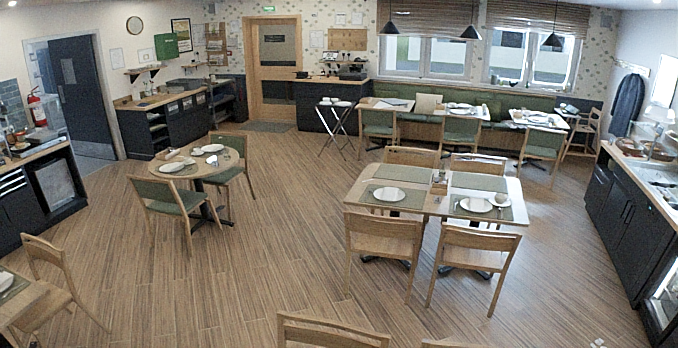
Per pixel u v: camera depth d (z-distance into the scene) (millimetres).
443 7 4968
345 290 2603
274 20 5954
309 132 6117
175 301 2481
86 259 2850
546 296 2535
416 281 2763
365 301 2562
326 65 5951
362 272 2869
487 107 5083
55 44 4266
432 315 2420
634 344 1993
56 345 1946
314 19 5626
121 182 4304
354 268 2915
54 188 3336
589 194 3604
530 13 4665
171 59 5558
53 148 3156
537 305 2453
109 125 4717
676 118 2950
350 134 5965
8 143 3068
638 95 3723
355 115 5734
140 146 4849
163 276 2732
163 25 5199
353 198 2563
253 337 2217
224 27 6057
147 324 2244
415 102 5752
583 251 3038
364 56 5717
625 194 2765
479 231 2057
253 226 3470
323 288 2689
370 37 5545
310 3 5513
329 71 5923
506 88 5354
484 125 5214
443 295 2607
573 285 2626
